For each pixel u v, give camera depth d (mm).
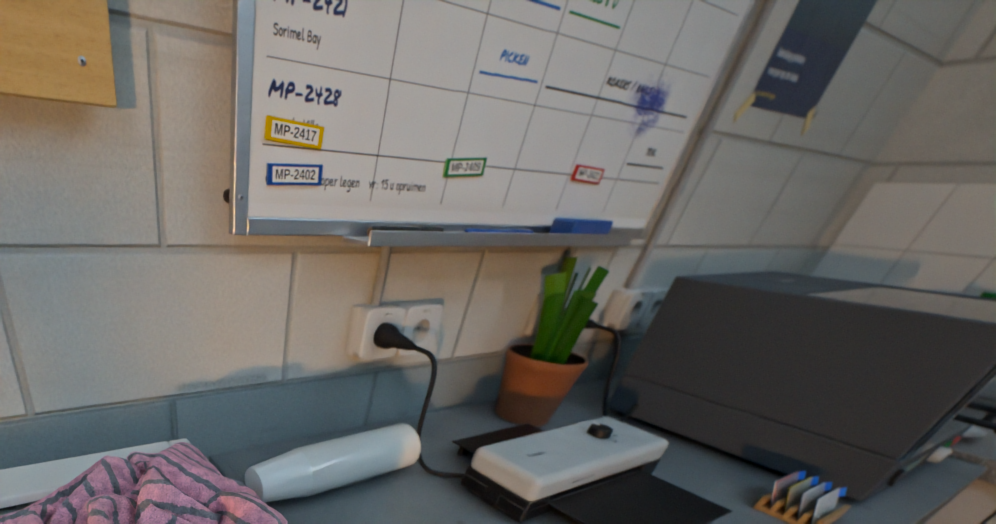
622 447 678
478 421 919
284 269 657
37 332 560
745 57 806
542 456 642
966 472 832
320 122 542
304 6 476
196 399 707
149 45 464
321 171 569
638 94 726
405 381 891
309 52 499
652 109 755
